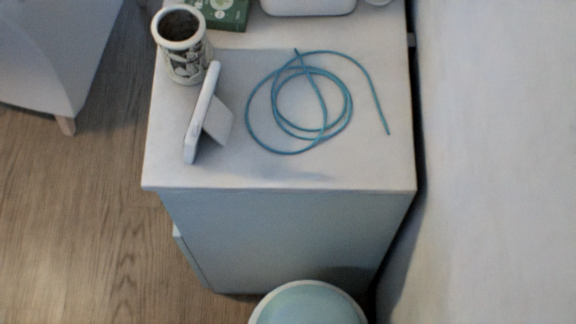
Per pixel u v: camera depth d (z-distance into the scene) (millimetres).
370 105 1023
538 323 526
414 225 1092
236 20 1056
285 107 1021
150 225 1779
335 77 1039
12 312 1680
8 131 1899
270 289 1637
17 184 1829
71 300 1693
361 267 1409
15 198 1812
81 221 1784
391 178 971
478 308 700
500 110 634
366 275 1478
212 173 974
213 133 965
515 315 582
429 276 962
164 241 1760
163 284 1711
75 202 1807
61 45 1572
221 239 1223
